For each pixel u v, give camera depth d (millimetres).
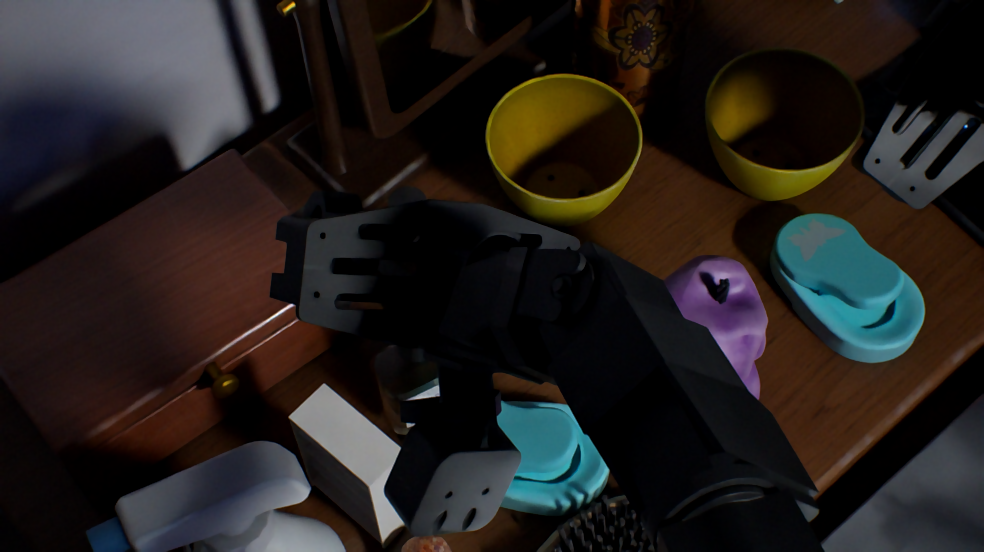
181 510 602
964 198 941
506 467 606
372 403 881
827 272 881
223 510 610
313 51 839
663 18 888
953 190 944
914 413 1036
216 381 802
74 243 848
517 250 541
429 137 961
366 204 936
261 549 653
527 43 1001
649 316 497
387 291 594
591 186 956
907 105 751
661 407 481
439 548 803
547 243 646
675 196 956
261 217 856
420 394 822
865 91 986
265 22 946
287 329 842
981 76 716
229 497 608
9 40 802
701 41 1023
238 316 822
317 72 856
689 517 452
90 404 795
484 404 590
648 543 806
